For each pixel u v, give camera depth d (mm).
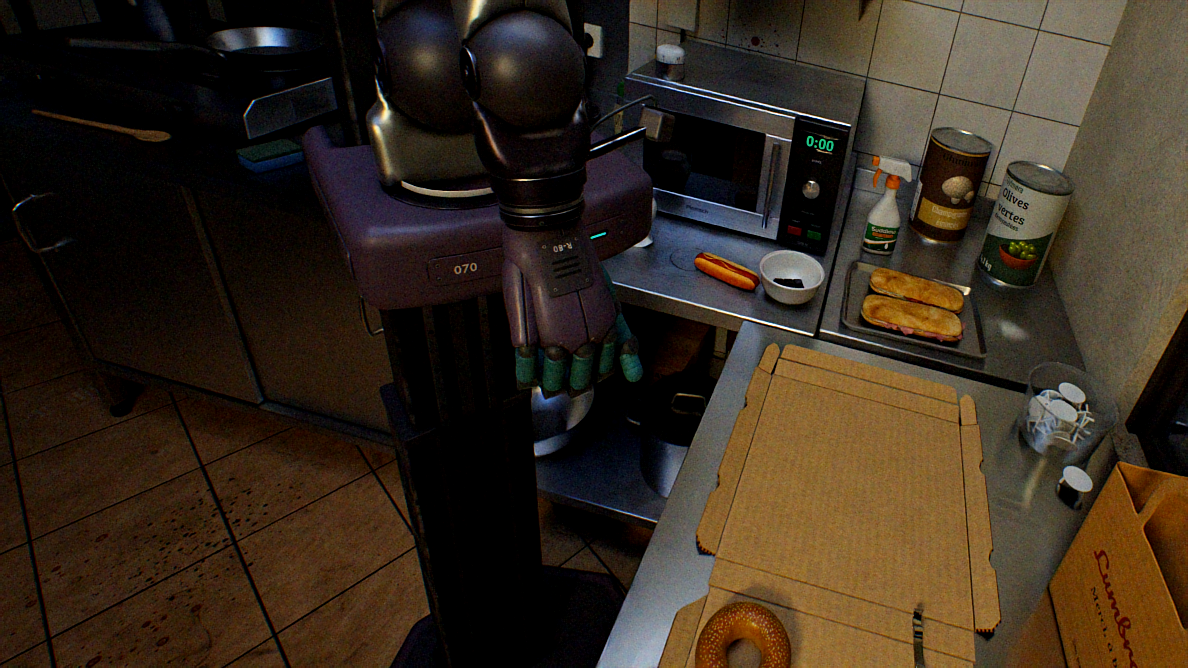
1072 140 1599
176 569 1437
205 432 1739
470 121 534
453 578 954
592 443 1696
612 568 1623
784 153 1287
